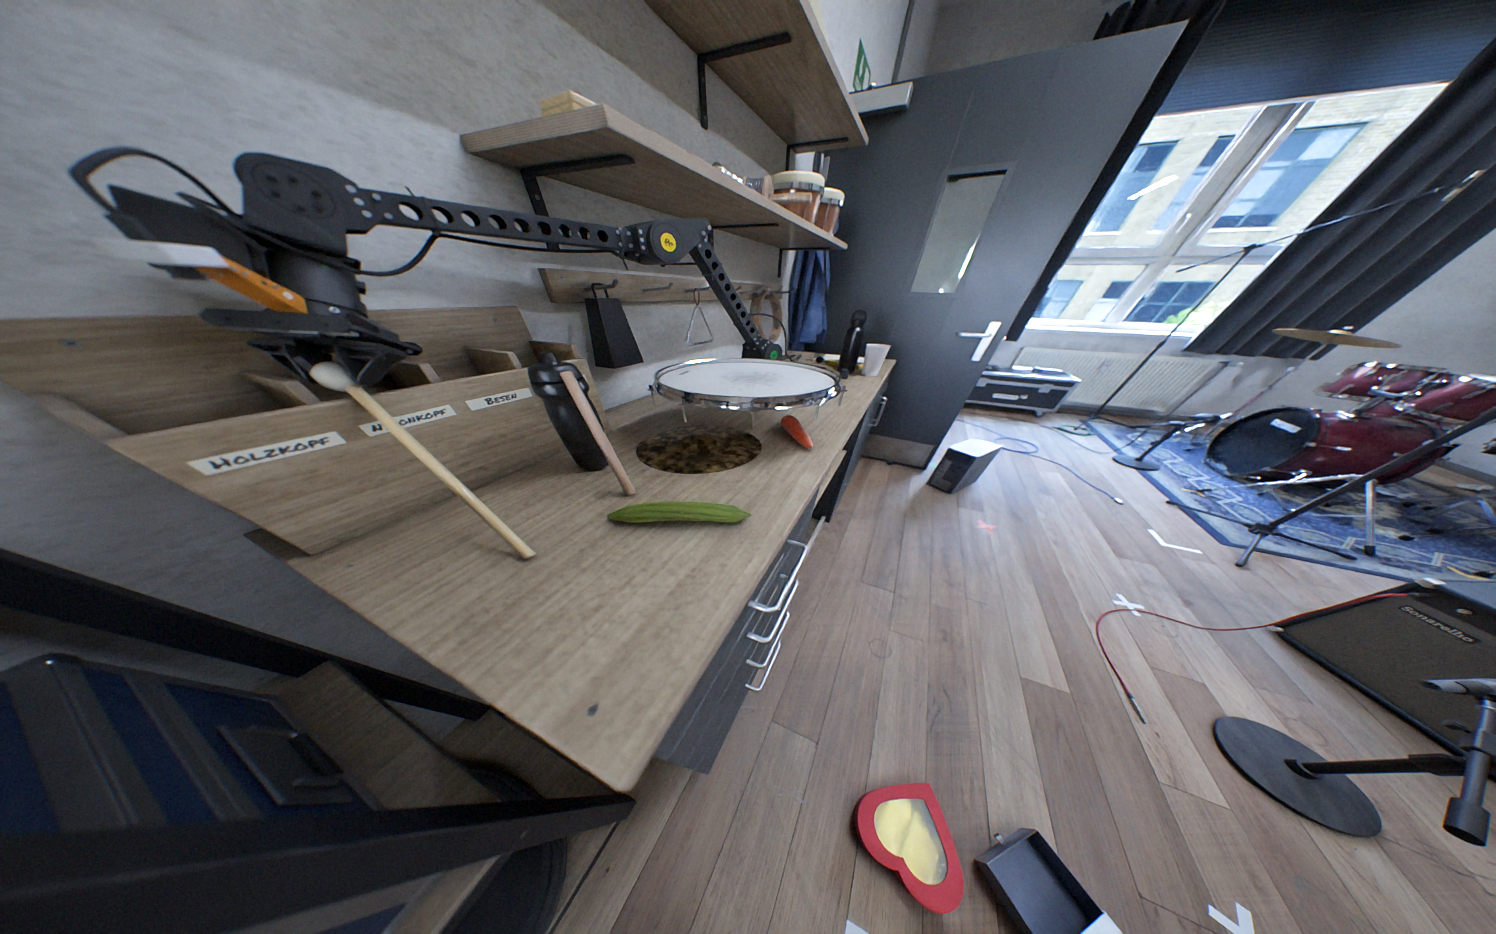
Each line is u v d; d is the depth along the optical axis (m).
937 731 0.859
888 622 1.141
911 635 1.099
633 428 0.732
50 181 0.260
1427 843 0.698
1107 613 1.188
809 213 1.041
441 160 0.440
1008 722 0.881
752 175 1.038
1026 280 1.344
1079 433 2.755
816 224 1.178
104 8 0.255
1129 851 0.679
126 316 0.296
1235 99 1.937
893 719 0.881
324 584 0.337
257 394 0.370
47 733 0.245
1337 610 1.008
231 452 0.301
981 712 0.900
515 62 0.469
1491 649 0.801
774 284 1.445
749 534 0.421
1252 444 2.081
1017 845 0.679
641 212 0.735
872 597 1.234
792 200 0.878
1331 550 1.473
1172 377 2.846
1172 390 2.899
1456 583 0.862
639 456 0.606
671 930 0.583
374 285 0.427
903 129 1.229
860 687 0.950
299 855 0.172
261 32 0.310
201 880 0.142
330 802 0.314
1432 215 1.935
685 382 0.608
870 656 1.033
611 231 0.478
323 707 0.438
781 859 0.659
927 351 1.678
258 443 0.312
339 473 0.368
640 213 0.734
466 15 0.415
